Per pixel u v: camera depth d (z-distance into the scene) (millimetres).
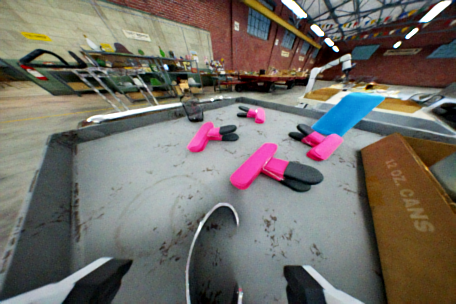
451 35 9089
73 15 2466
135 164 132
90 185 107
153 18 3237
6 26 2121
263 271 65
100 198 97
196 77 4593
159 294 57
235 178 107
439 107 2179
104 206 91
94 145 161
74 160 132
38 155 1029
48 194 83
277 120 270
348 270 66
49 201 80
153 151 154
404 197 80
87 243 72
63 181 101
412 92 6749
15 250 53
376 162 126
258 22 5713
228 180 117
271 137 198
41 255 58
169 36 3700
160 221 84
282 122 260
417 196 75
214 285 60
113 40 3021
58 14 2358
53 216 75
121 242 73
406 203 77
